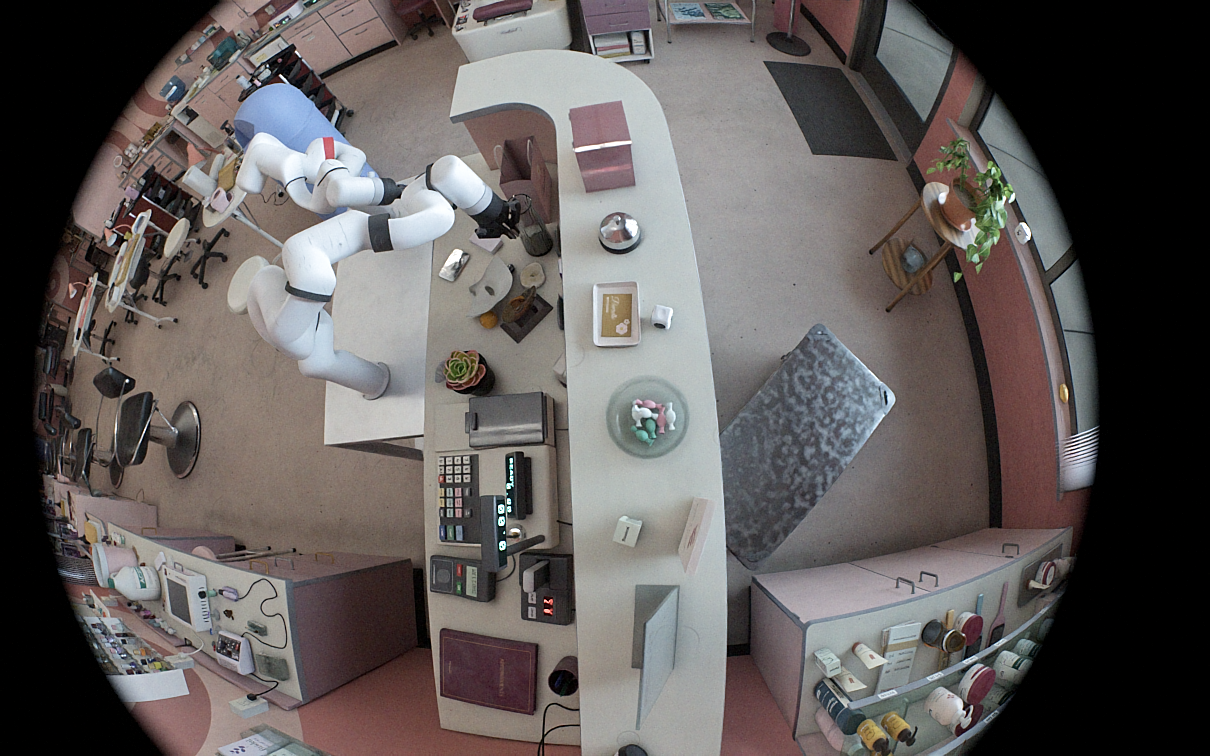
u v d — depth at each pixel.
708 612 0.669
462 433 1.087
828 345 1.375
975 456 1.442
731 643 1.560
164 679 0.698
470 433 1.027
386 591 1.579
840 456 1.301
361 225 0.711
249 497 2.180
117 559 1.140
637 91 0.899
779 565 1.584
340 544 1.991
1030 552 0.694
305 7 2.070
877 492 1.544
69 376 3.651
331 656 1.188
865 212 1.762
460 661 1.002
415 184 0.768
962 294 1.537
